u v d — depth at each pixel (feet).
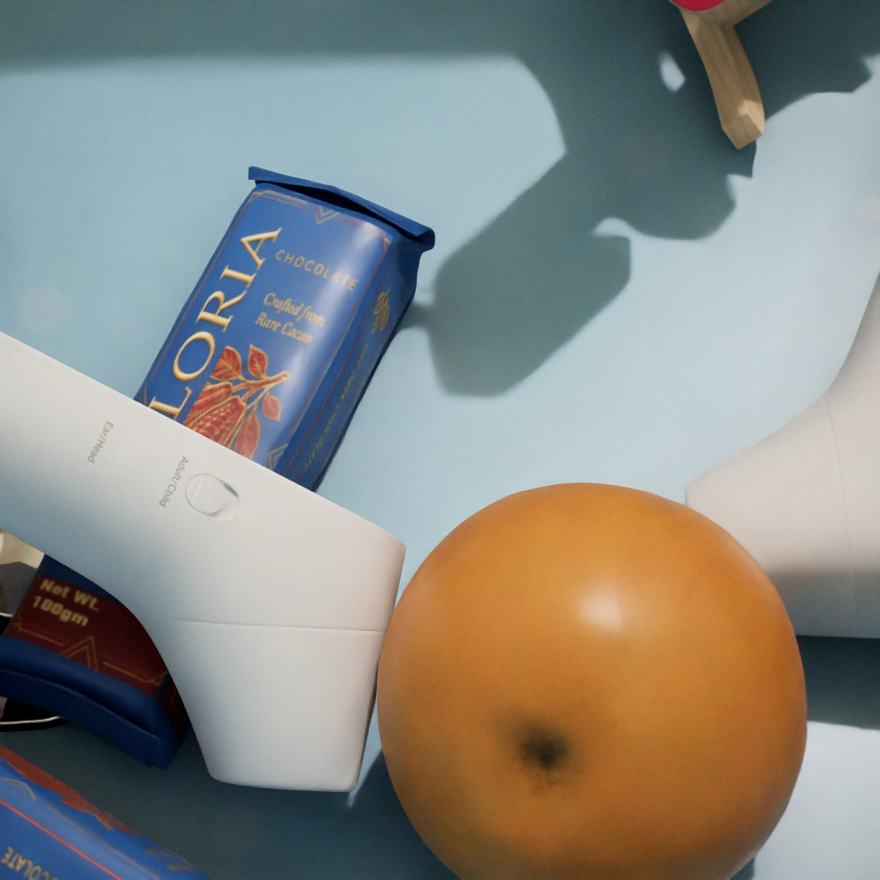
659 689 1.293
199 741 1.434
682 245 1.663
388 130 1.719
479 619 1.319
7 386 1.341
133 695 1.466
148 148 1.725
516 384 1.626
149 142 1.727
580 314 1.646
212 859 1.495
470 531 1.373
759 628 1.332
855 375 1.499
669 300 1.646
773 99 1.707
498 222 1.681
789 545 1.446
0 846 1.388
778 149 1.690
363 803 1.505
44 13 1.771
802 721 1.360
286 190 1.619
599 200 1.683
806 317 1.633
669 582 1.317
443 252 1.674
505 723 1.306
